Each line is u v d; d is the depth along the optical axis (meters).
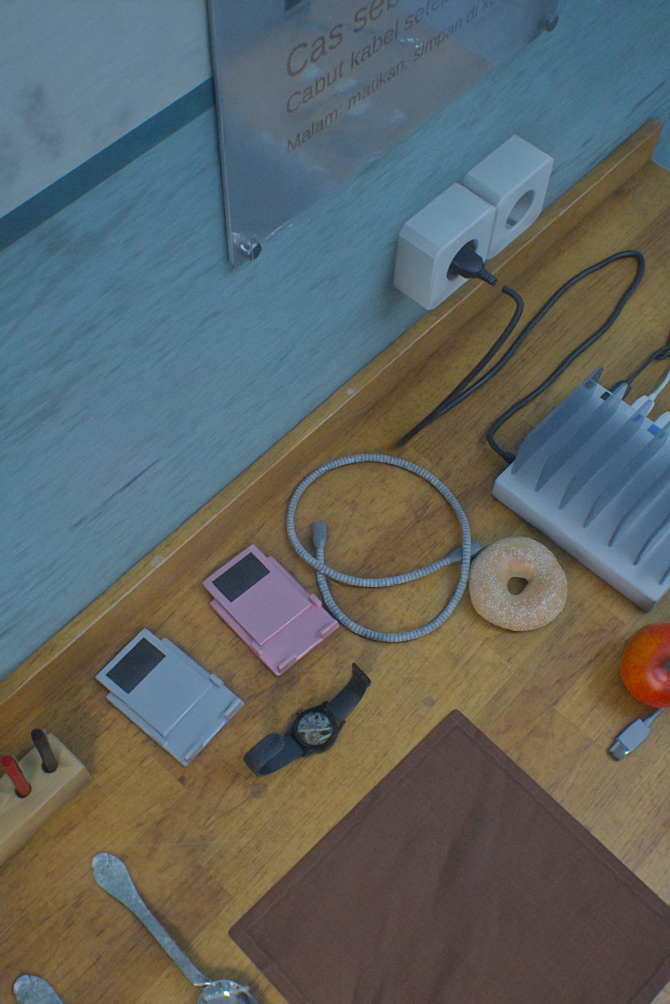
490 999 0.817
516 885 0.857
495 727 0.919
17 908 0.840
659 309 1.140
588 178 1.159
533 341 1.116
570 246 1.179
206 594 0.971
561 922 0.845
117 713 0.917
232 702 0.918
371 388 1.039
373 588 0.978
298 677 0.936
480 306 1.124
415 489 1.028
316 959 0.828
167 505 0.905
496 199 0.930
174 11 0.558
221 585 0.963
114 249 0.642
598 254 1.174
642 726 0.915
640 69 1.093
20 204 0.561
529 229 1.122
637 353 1.112
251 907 0.844
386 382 1.058
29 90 0.519
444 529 1.009
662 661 0.884
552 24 0.853
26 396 0.667
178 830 0.872
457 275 0.960
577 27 0.924
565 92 0.990
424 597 0.975
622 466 1.011
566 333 1.122
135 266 0.668
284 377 0.921
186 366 0.788
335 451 1.046
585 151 1.120
